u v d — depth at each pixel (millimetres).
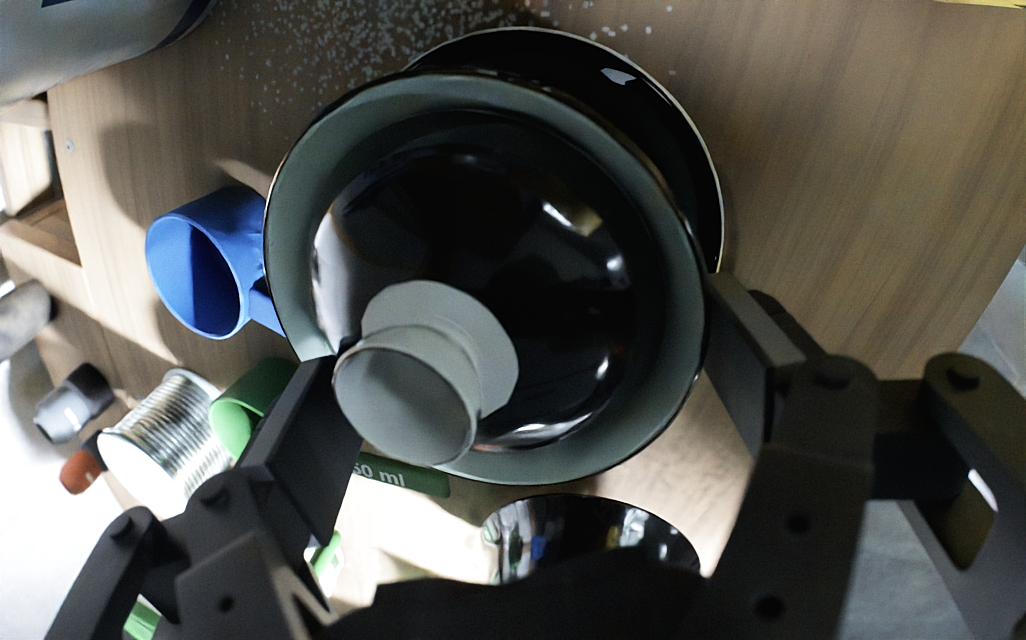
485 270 86
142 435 224
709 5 118
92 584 57
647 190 85
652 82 113
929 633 1636
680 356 103
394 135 90
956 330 149
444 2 133
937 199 129
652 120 124
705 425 198
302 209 107
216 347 244
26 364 324
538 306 88
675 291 98
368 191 88
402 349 77
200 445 247
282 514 79
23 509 336
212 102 166
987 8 94
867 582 1515
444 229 85
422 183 84
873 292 151
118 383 299
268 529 66
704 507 224
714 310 93
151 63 160
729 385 93
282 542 77
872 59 114
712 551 241
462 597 51
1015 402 51
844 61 116
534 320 89
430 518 280
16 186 258
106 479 419
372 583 354
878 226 139
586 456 125
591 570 51
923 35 105
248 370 229
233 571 50
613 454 120
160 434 230
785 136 133
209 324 189
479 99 85
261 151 174
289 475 82
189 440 241
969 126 114
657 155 133
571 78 126
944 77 109
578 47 113
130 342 267
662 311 101
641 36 127
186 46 154
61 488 385
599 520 187
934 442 58
